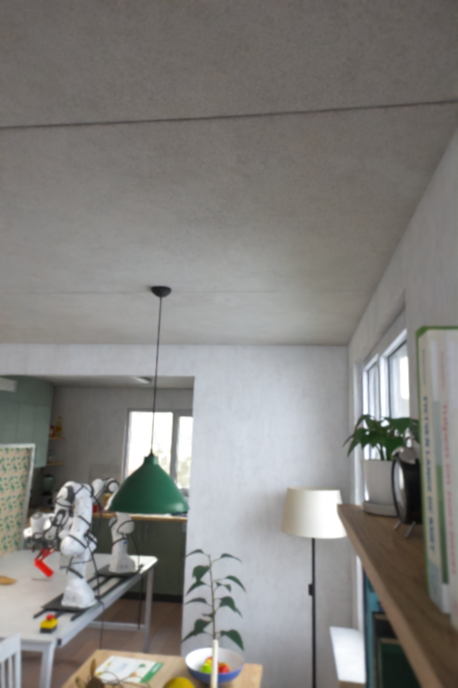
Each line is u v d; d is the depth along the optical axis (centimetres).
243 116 102.4
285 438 329.7
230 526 324.2
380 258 175.8
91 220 152.7
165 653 440.3
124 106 99.8
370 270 188.2
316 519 277.9
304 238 160.5
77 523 325.7
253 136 107.9
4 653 237.6
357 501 283.7
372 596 79.5
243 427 334.8
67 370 359.4
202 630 292.9
